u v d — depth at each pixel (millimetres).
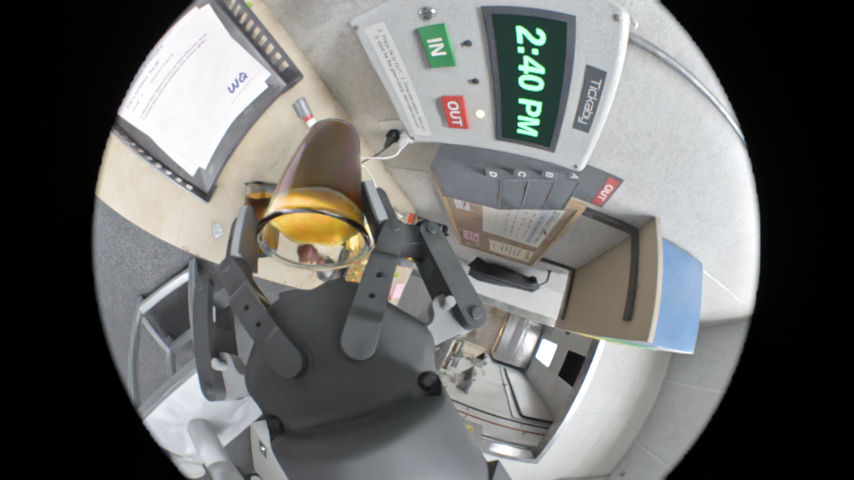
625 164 183
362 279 70
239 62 107
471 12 69
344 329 56
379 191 116
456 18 78
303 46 184
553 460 562
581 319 454
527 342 4677
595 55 53
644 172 162
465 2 61
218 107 122
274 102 214
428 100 178
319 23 138
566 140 145
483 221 627
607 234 360
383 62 140
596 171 237
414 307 3376
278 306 59
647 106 82
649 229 221
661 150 108
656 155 122
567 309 597
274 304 59
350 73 253
